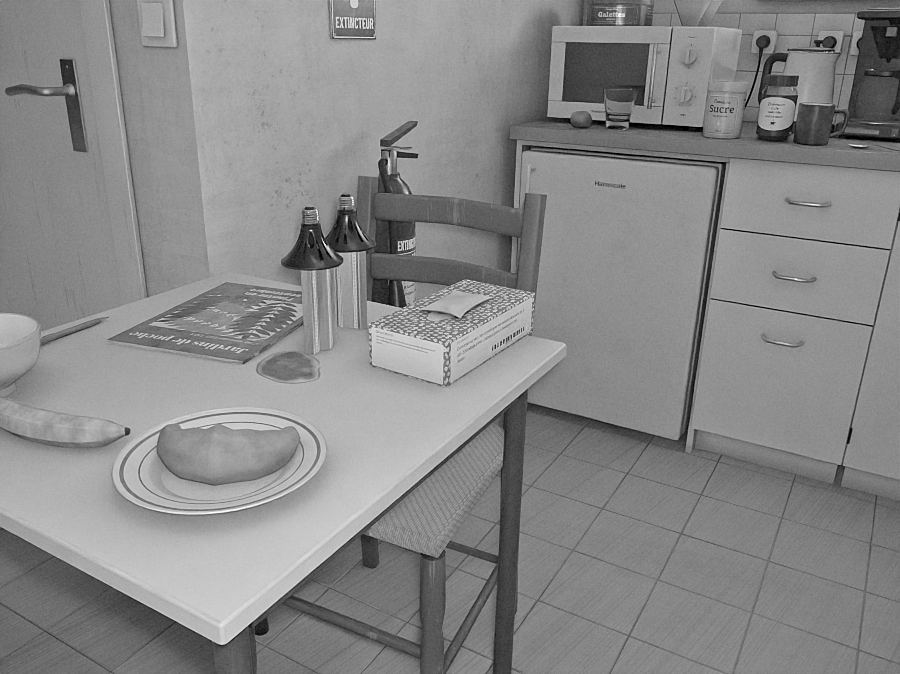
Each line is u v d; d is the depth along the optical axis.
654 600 1.656
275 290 1.234
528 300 1.055
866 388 1.929
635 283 2.151
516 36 2.191
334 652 1.502
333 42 1.524
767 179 1.900
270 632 1.550
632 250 2.126
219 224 1.359
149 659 1.478
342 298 1.077
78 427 0.749
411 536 1.124
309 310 0.977
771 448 2.162
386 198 1.455
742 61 2.363
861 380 1.948
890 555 1.813
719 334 2.079
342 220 1.052
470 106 2.043
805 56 2.045
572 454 2.237
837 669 1.478
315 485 0.707
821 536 1.879
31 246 1.627
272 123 1.423
